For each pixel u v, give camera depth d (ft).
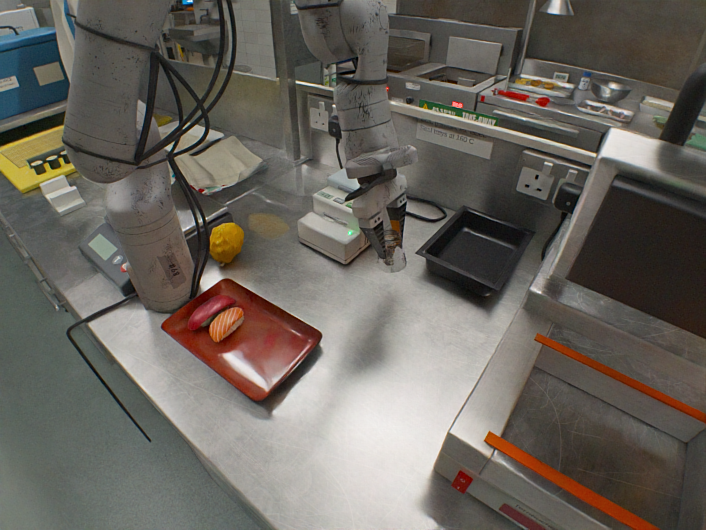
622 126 4.854
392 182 1.755
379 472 1.359
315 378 1.678
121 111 1.266
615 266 1.033
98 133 1.290
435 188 2.765
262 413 1.543
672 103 5.560
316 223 2.313
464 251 2.377
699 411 1.142
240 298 2.048
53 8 3.489
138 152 1.380
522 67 6.833
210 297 2.030
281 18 2.614
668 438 1.214
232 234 2.198
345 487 1.317
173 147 1.591
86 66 1.156
